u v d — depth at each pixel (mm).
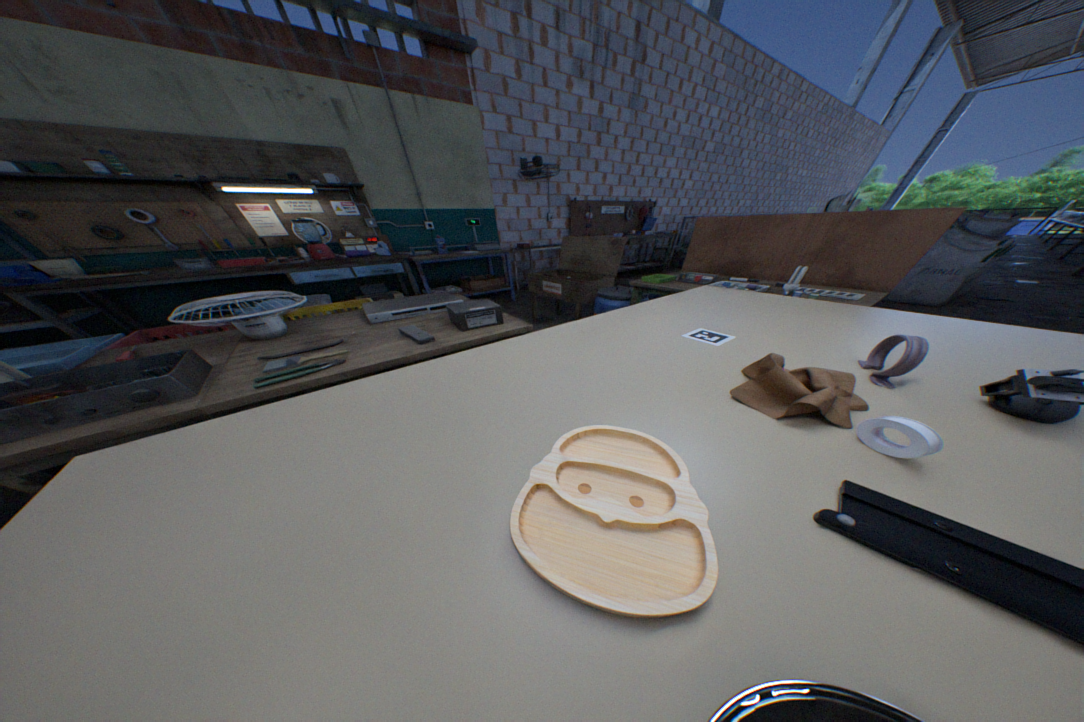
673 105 3919
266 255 2471
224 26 1783
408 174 2709
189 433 376
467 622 186
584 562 213
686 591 194
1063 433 322
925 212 956
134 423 501
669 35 3351
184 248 2178
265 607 198
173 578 217
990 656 164
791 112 5487
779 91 4962
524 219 3632
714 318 730
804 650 169
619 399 413
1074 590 187
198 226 2112
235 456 334
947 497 255
